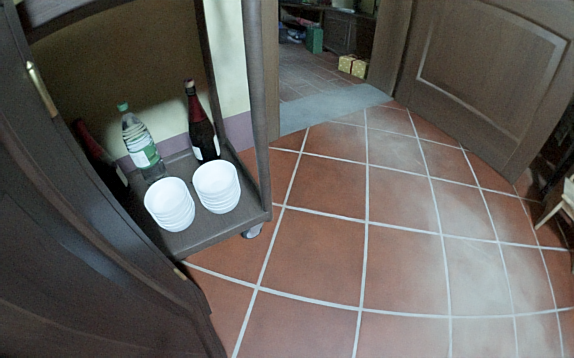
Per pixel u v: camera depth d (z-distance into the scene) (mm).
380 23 1245
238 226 589
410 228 734
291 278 628
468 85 910
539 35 472
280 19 2720
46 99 129
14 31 80
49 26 171
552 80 503
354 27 1709
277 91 921
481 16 672
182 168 773
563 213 689
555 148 1144
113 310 146
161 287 296
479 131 950
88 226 168
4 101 77
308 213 791
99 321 119
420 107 1242
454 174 919
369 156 1002
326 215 786
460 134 1065
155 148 631
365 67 1587
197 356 272
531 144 698
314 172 932
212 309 557
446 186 867
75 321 94
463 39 817
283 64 1869
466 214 757
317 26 2044
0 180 70
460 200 809
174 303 330
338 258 669
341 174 923
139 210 641
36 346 54
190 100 593
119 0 254
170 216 511
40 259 88
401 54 1218
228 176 623
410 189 860
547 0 356
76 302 105
